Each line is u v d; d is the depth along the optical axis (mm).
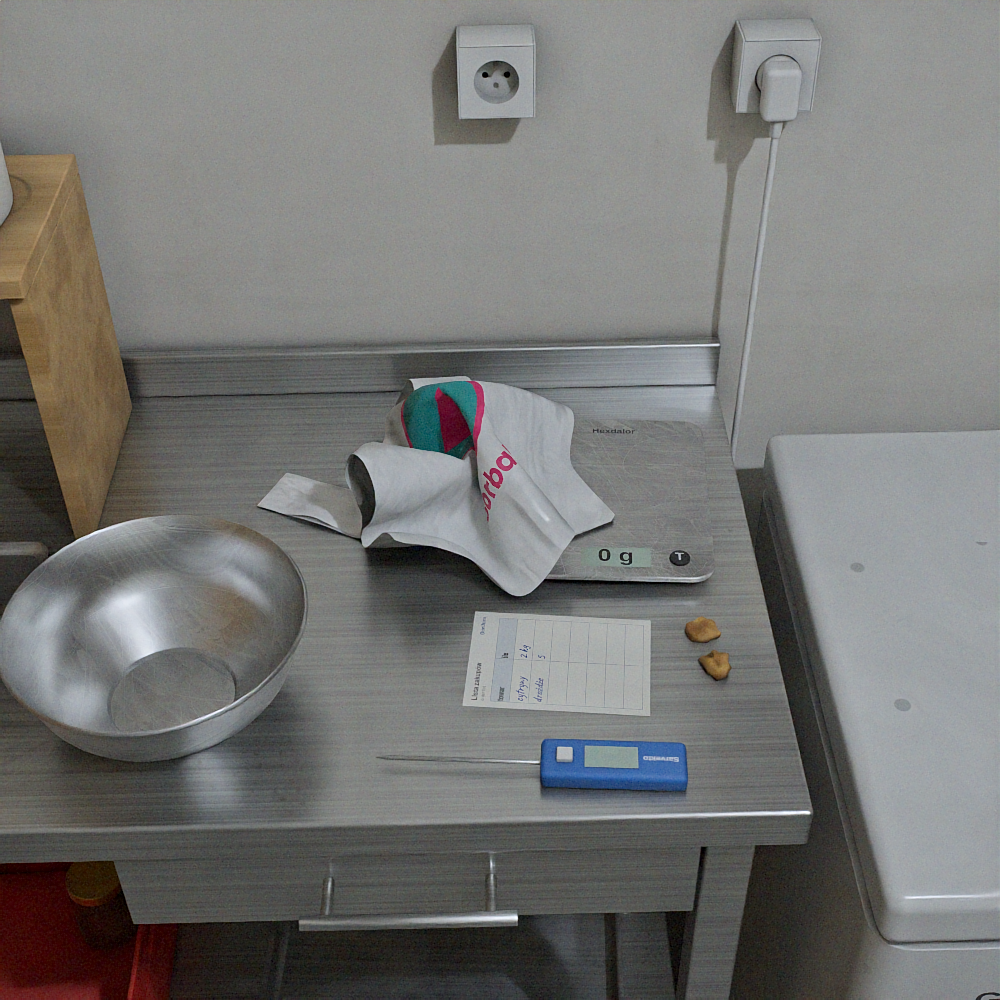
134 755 1025
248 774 1083
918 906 1007
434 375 1436
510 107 1225
